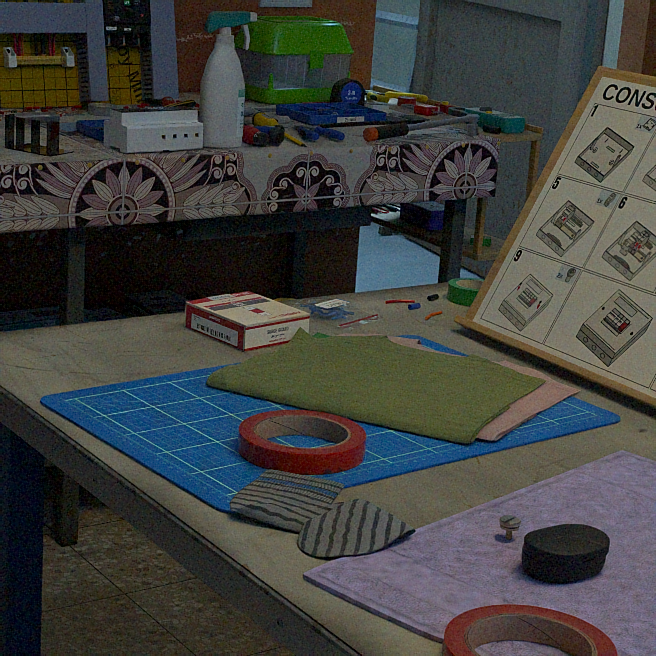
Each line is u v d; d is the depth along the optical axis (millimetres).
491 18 5217
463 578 1117
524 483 1310
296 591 1089
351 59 3960
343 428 1350
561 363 1587
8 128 3088
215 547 1154
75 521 3074
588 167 1687
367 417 1414
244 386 1467
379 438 1382
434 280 5251
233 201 3030
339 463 1295
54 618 2793
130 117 2924
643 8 4496
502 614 1026
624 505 1267
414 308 1799
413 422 1400
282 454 1285
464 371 1539
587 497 1278
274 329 1625
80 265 2931
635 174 1636
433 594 1090
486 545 1174
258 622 1103
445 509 1246
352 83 3608
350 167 3162
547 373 1603
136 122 2934
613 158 1667
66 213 2840
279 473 1281
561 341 1615
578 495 1281
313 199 3133
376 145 3189
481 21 5276
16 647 1645
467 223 5436
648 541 1203
